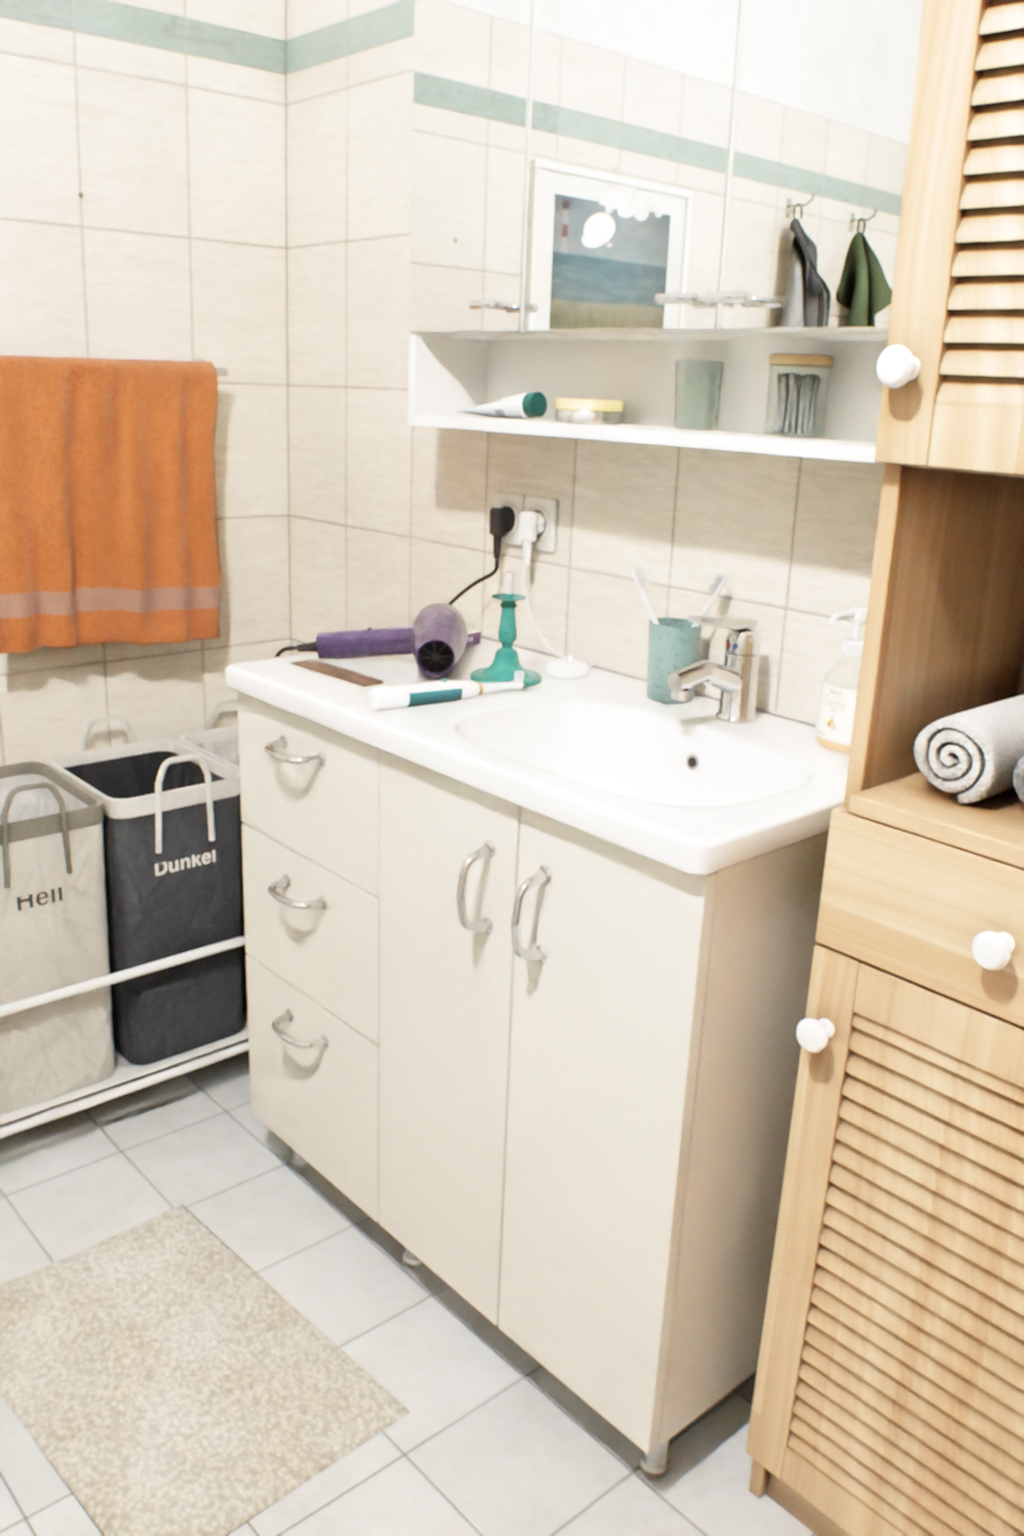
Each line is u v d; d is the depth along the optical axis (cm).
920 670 116.9
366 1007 165.2
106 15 193.0
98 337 206.1
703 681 148.3
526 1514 139.4
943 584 115.9
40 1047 196.4
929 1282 116.4
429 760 141.1
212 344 220.3
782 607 155.8
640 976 123.6
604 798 123.8
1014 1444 112.3
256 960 188.2
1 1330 161.9
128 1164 200.1
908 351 98.7
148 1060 211.3
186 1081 224.9
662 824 117.0
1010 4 90.7
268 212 220.9
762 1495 142.4
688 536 165.3
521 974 138.2
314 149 213.5
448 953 148.3
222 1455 144.3
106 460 204.2
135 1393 152.8
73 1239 181.7
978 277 97.0
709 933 117.4
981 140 94.8
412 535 211.3
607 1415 140.6
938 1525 120.7
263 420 231.1
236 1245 182.4
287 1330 164.7
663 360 161.9
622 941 124.7
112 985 210.4
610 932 125.8
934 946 109.5
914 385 101.5
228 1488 139.9
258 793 177.6
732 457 157.5
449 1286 175.9
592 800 123.1
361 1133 172.4
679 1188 125.7
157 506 212.2
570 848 128.2
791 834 121.3
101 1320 164.7
